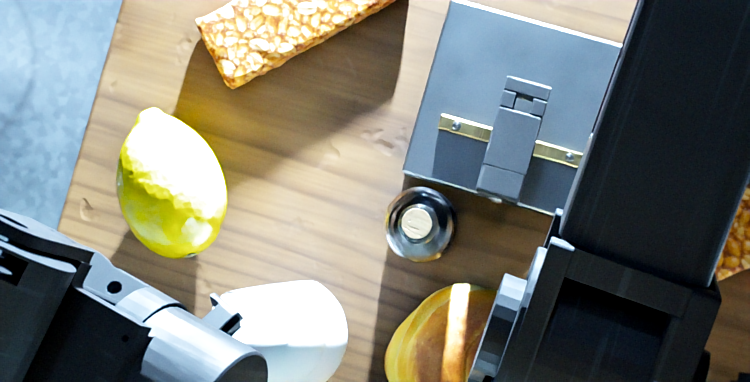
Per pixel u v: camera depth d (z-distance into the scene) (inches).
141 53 38.48
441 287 37.80
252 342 32.95
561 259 21.58
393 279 37.89
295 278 38.06
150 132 36.53
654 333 21.90
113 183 38.44
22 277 24.50
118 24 38.55
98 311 26.18
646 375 21.74
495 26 36.86
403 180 37.94
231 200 38.22
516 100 36.78
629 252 21.66
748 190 36.78
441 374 35.74
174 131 36.60
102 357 26.04
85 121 55.35
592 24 37.72
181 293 38.24
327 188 38.06
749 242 36.76
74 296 26.36
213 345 26.42
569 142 36.66
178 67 38.40
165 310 26.98
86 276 26.74
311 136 38.12
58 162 55.38
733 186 21.35
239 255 38.17
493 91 36.82
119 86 38.49
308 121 38.14
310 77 38.17
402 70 38.01
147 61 38.46
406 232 33.92
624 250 21.66
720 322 37.31
